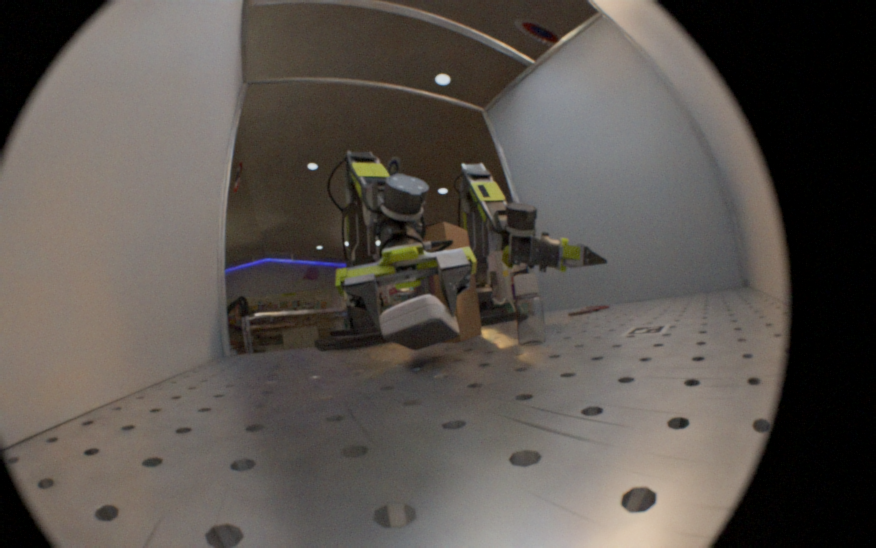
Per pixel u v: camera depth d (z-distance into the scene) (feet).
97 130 0.327
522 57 2.179
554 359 0.693
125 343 0.666
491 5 3.085
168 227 1.112
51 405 0.205
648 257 1.725
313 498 0.236
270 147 10.331
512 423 0.363
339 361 1.365
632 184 1.714
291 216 18.586
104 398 0.465
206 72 1.105
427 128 9.315
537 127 2.750
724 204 0.620
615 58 1.086
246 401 0.663
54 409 0.213
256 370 1.251
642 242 1.770
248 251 25.285
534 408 0.395
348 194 2.128
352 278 1.138
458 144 10.158
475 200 2.010
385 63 5.998
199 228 1.675
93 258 0.475
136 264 0.786
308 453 0.355
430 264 1.169
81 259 0.408
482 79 6.189
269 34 4.260
